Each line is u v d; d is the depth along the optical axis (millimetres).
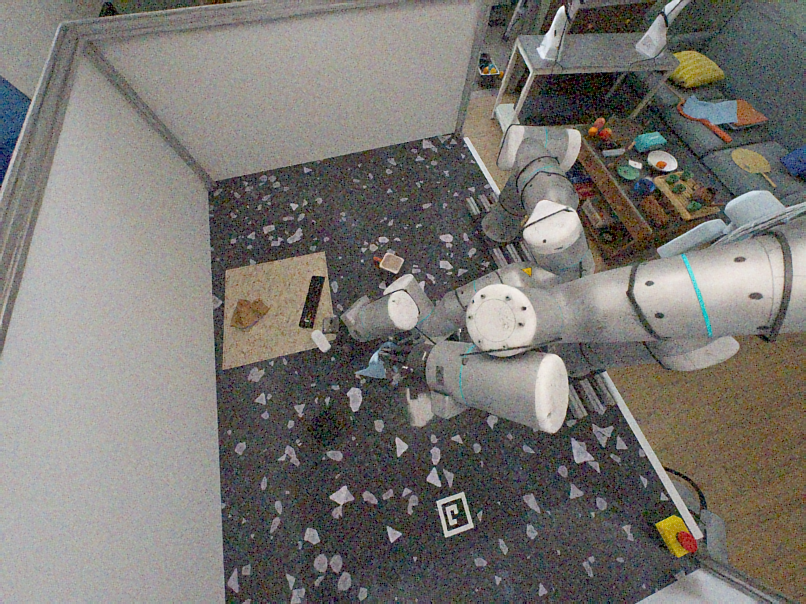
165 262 787
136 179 768
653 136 1846
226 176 1183
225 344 902
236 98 931
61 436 440
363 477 765
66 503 422
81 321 519
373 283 1008
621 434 827
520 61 2557
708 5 2384
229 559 687
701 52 2371
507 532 724
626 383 1679
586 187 2153
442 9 887
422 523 727
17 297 436
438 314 669
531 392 298
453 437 811
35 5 1019
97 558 440
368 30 876
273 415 822
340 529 717
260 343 907
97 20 678
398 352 543
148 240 747
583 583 687
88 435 477
